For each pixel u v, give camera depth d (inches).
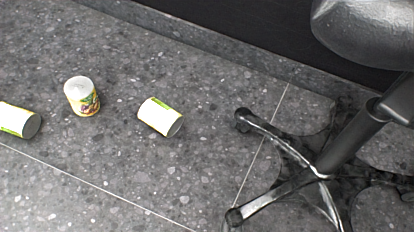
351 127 28.31
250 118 39.33
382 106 15.07
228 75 46.90
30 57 46.25
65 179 38.96
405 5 12.12
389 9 12.23
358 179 36.30
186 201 38.67
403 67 13.02
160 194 38.85
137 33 49.27
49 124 41.94
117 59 46.99
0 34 47.69
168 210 38.09
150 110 40.41
